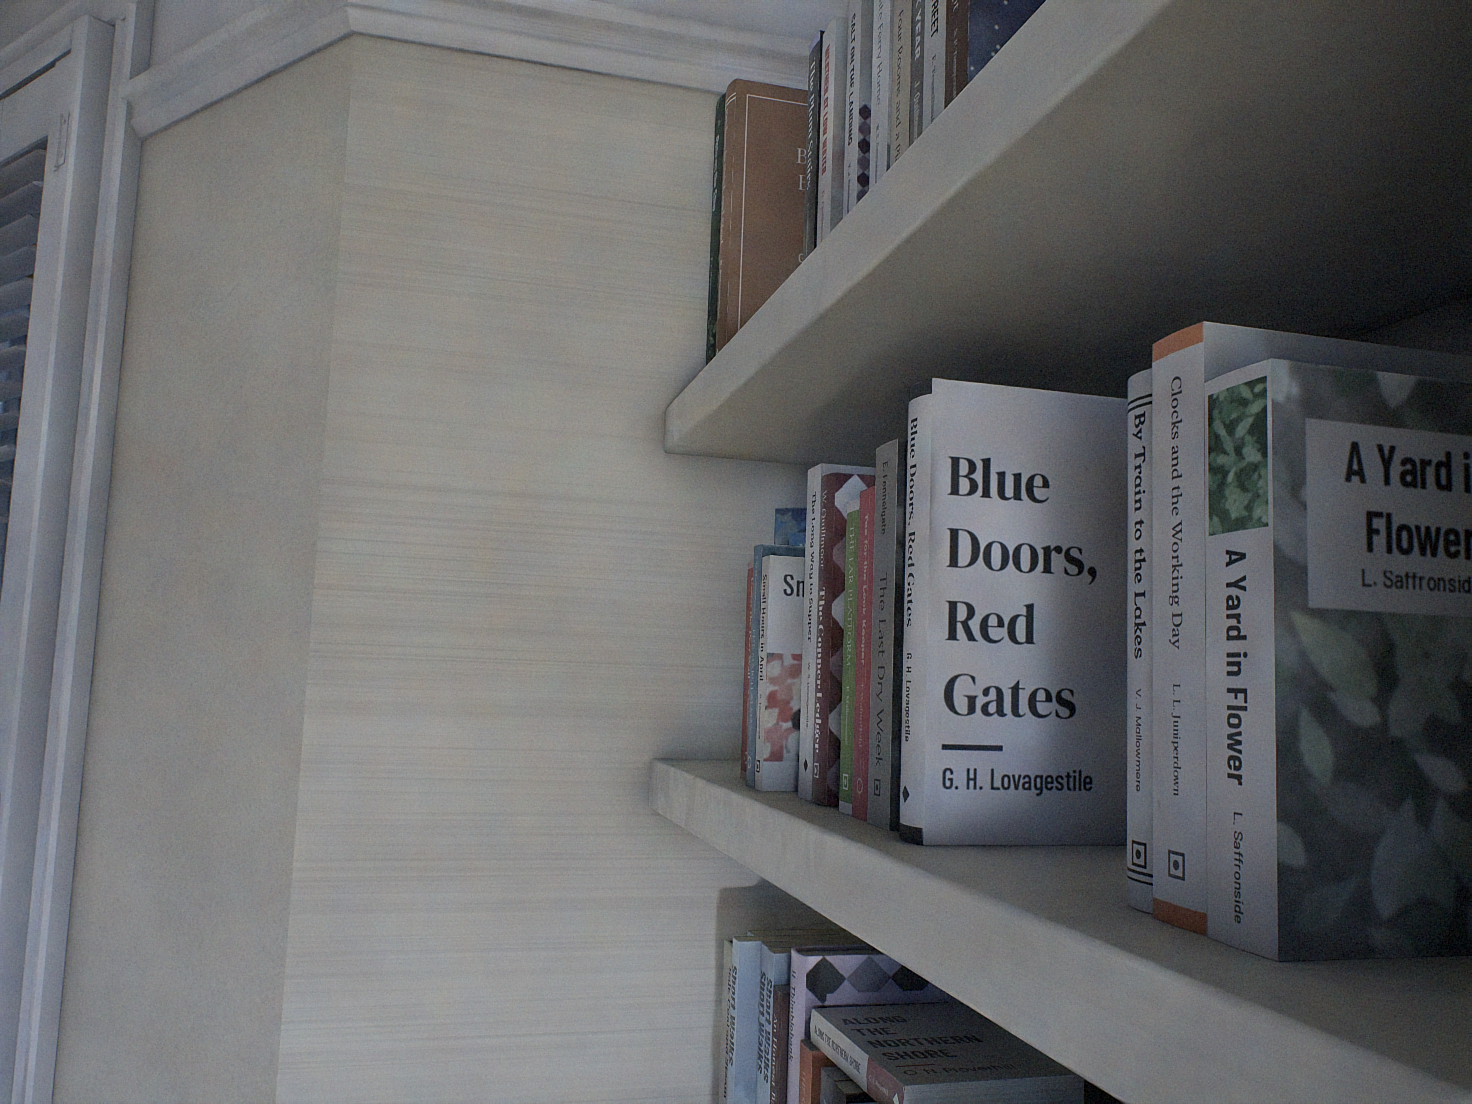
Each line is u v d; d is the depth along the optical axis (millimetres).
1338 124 417
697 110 1120
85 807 1194
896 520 614
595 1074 1013
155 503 1173
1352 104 402
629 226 1092
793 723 793
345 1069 963
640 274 1090
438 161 1052
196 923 1046
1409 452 361
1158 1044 319
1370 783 346
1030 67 426
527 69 1081
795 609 801
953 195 490
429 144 1051
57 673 1234
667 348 1090
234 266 1128
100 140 1301
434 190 1048
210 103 1184
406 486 1018
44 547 1240
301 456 1023
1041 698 569
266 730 1011
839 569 719
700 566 1079
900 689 603
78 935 1175
